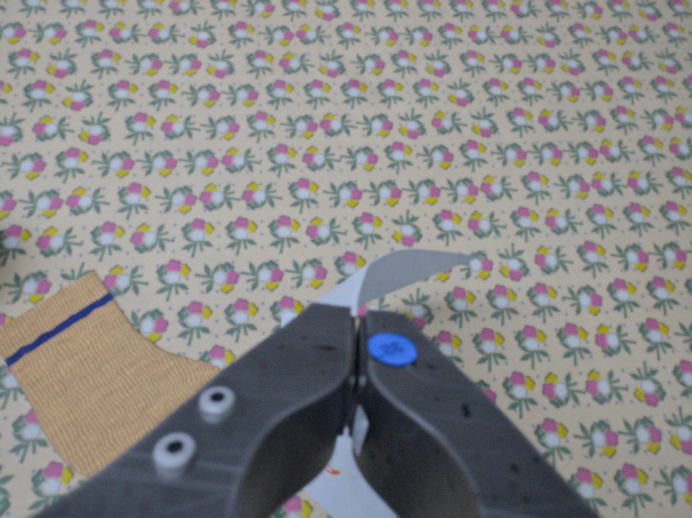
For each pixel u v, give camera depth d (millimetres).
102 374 299
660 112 415
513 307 341
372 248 348
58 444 283
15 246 326
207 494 51
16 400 293
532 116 402
